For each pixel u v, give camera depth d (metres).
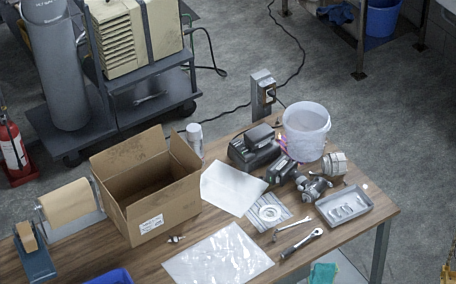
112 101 4.376
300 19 5.517
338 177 3.308
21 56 5.381
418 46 5.219
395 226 4.158
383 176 4.418
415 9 5.220
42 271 2.949
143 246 3.096
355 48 4.992
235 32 5.443
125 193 3.252
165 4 4.314
